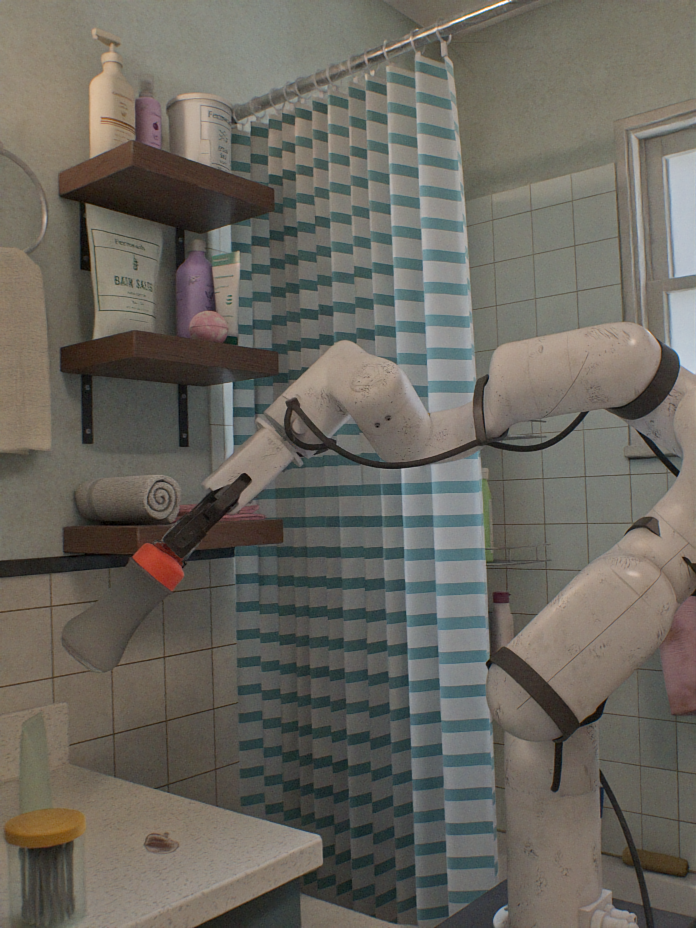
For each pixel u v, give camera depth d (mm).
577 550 2099
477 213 2281
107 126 1381
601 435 2065
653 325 2049
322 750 1505
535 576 2166
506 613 2133
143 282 1434
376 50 1460
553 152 2157
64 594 1389
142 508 1307
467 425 1026
